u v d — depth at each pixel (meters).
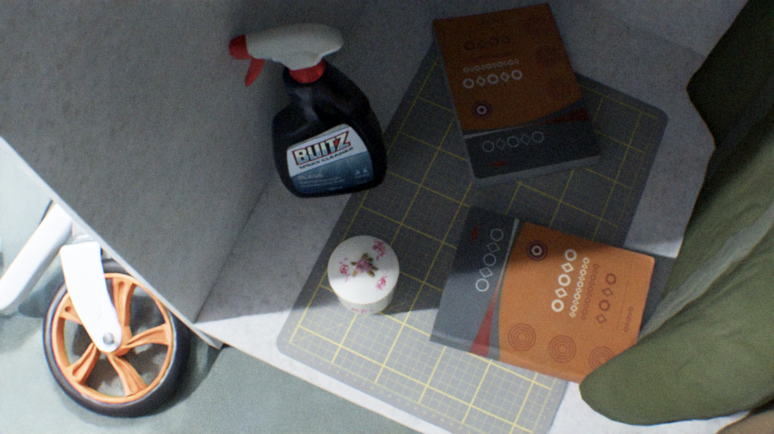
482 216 0.886
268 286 0.893
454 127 0.954
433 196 0.925
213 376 0.998
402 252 0.903
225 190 0.818
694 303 0.603
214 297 0.889
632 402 0.667
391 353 0.865
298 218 0.919
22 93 0.435
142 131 0.600
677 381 0.566
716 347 0.504
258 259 0.903
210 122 0.716
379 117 0.961
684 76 0.980
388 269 0.815
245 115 0.789
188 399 0.988
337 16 0.931
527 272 0.865
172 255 0.751
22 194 1.084
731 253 0.594
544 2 1.016
